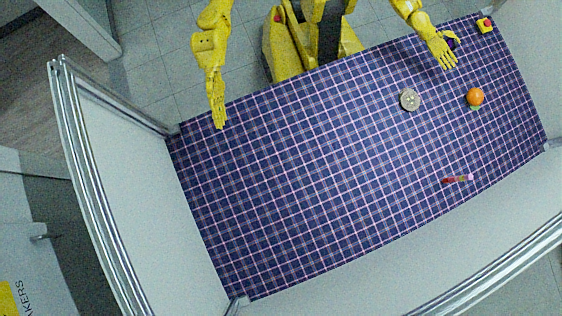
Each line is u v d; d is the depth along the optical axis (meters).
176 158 1.407
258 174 1.398
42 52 2.315
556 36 1.145
